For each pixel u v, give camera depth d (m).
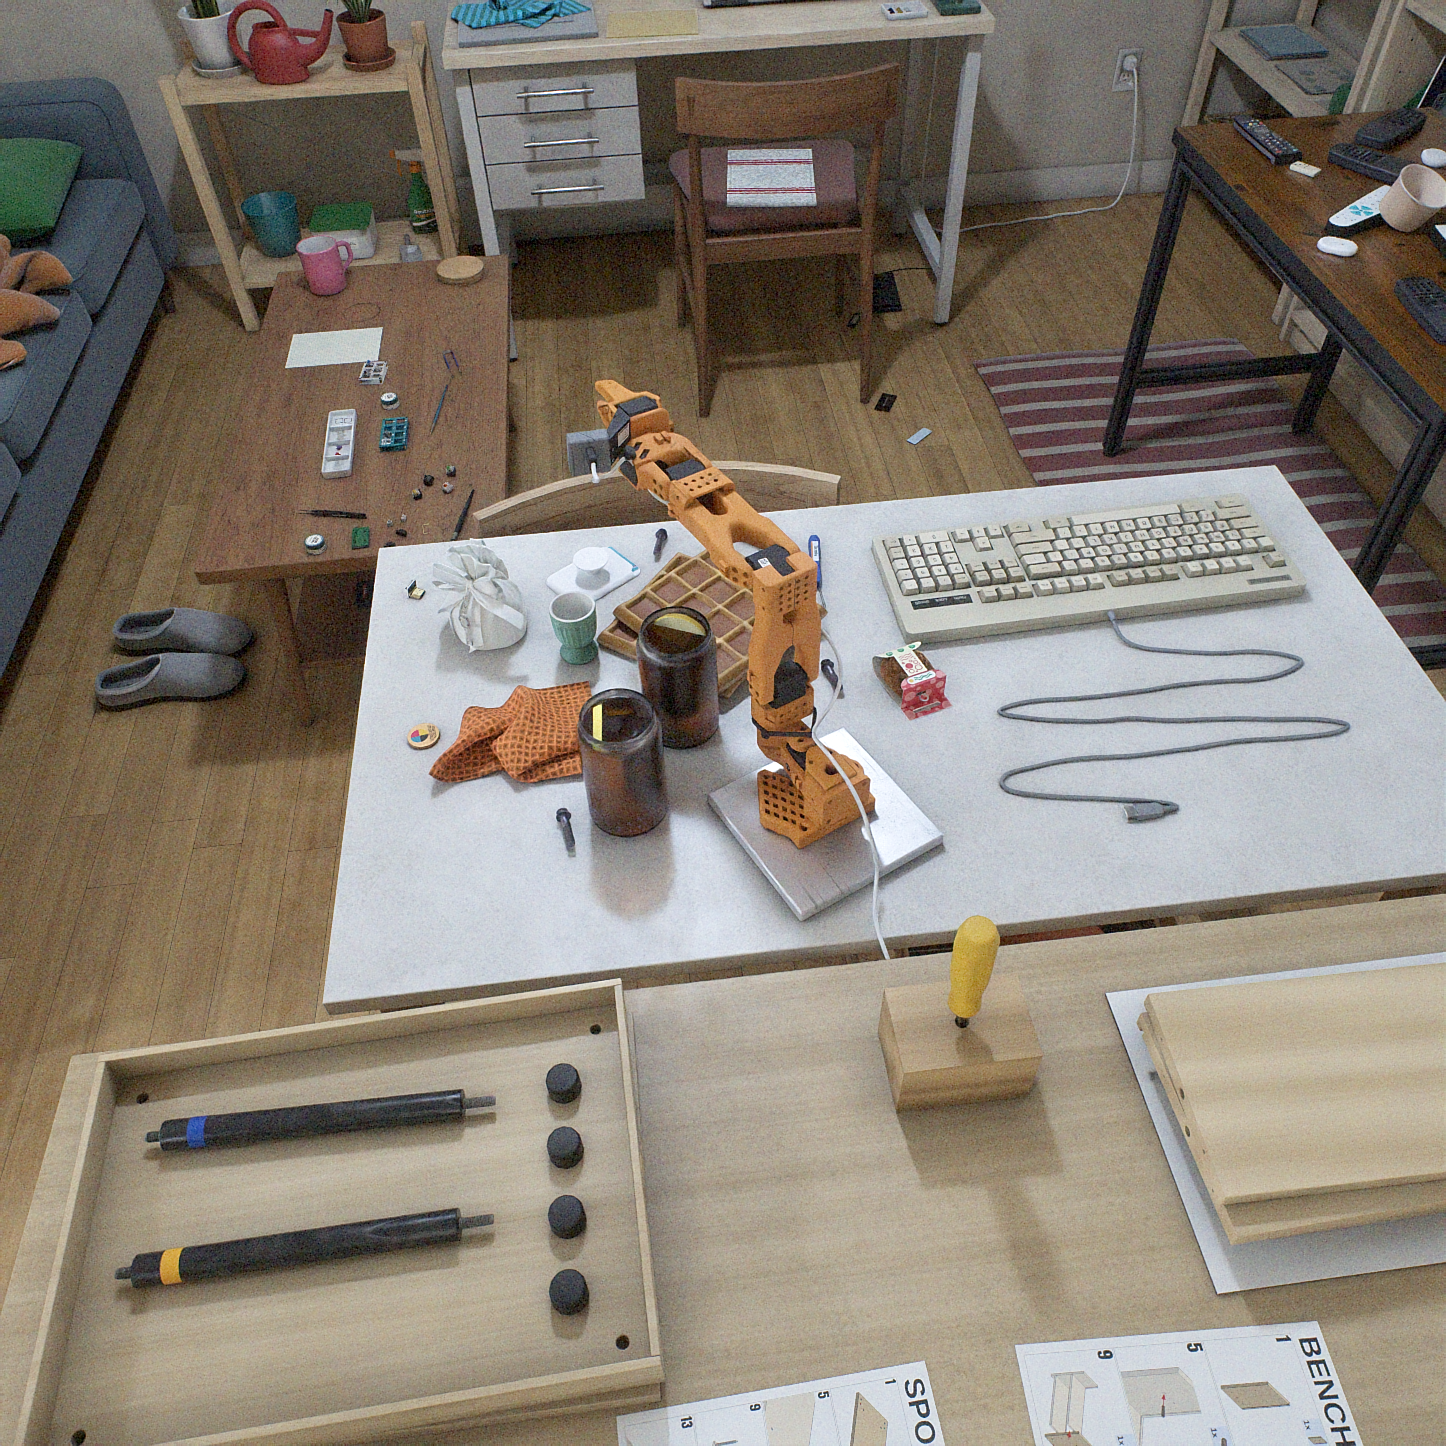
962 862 1.074
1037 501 1.424
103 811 2.104
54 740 2.221
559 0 2.624
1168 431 2.797
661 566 1.359
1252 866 1.064
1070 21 3.270
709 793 1.134
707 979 1.852
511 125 2.639
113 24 3.003
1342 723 1.173
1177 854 1.075
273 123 3.219
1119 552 1.321
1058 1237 0.853
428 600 1.328
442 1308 0.802
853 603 1.310
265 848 2.041
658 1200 0.877
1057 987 0.987
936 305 3.109
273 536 1.950
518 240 3.529
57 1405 0.767
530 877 1.073
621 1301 0.802
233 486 2.044
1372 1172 0.813
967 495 1.435
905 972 1.000
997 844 1.087
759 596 0.958
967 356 3.047
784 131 2.374
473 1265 0.820
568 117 2.641
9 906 1.972
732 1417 0.780
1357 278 1.829
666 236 3.528
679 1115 0.920
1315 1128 0.834
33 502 2.308
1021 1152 0.895
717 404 2.925
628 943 1.025
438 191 2.995
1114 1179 0.880
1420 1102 0.845
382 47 2.835
